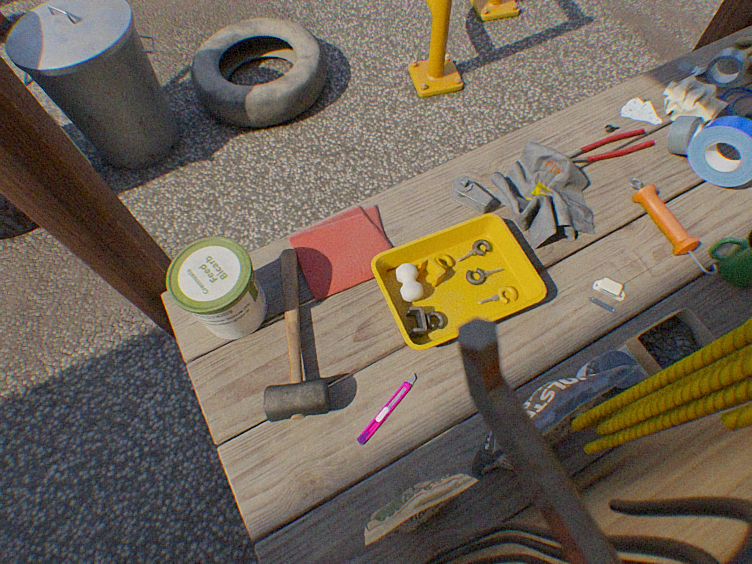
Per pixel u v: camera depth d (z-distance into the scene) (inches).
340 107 90.34
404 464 29.40
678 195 39.05
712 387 11.93
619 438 16.85
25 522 57.73
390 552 27.15
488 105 89.62
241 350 33.20
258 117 84.51
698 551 4.73
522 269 34.24
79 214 26.62
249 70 96.12
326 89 92.80
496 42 98.30
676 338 31.22
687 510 5.97
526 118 87.80
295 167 83.60
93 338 69.26
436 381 31.85
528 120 87.55
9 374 66.90
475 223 35.64
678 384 16.37
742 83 44.66
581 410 21.35
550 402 22.07
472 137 85.88
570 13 102.49
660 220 35.95
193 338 33.74
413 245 34.69
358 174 82.48
